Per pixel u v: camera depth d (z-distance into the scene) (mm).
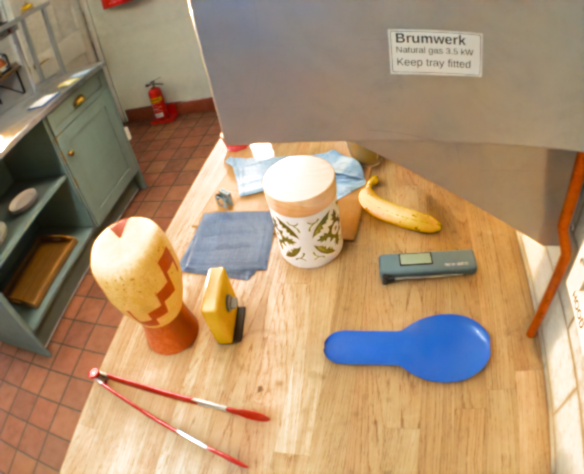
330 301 600
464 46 258
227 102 330
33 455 1312
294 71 301
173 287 501
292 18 270
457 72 274
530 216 406
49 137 1703
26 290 1806
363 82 298
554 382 410
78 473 435
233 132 350
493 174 381
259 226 728
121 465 445
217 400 508
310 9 263
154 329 538
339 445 443
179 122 3238
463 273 589
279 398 500
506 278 574
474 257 592
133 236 473
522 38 240
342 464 425
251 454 448
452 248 636
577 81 248
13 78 3253
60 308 1876
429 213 701
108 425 491
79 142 1915
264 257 679
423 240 658
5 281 1897
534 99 272
